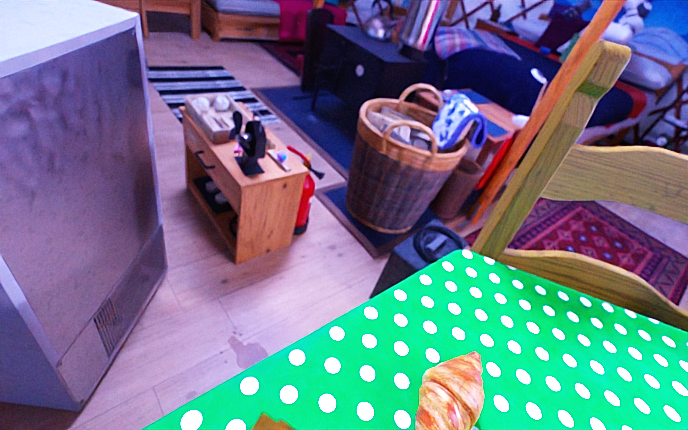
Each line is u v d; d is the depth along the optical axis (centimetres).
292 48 350.1
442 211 197.3
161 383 99.4
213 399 32.7
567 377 44.7
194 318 116.2
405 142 142.7
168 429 30.1
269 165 123.1
